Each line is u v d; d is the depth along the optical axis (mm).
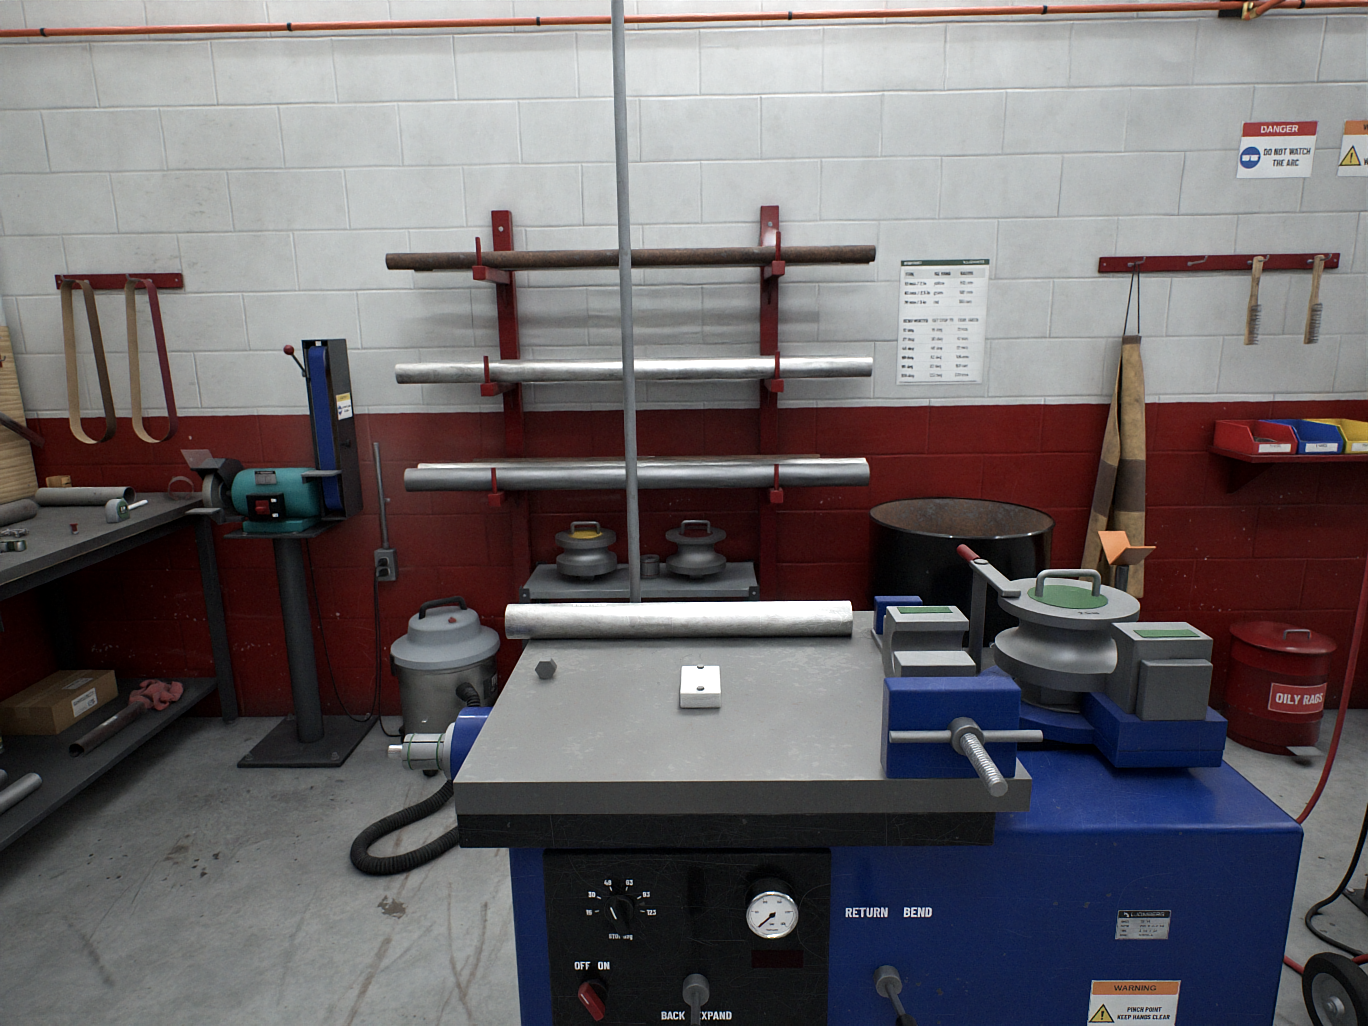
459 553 3123
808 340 2932
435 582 3149
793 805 1053
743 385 2970
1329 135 2761
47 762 2589
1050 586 1400
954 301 2893
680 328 2930
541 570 3036
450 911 2175
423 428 3022
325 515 2857
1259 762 2834
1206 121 2757
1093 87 2740
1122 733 1187
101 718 2877
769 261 2576
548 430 3016
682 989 1145
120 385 3005
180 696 3040
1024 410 2974
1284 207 2812
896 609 1318
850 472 2695
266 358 2975
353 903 2211
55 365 2993
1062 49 2717
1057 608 1299
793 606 1506
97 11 2737
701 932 1124
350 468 2857
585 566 2820
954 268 2869
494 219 2812
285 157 2827
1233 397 2953
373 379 2986
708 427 3005
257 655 3225
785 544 3095
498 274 2694
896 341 2928
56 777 2501
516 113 2785
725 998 1147
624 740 1152
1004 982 1152
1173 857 1105
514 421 2961
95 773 2531
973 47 2720
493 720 1216
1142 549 1779
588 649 1475
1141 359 2849
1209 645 1180
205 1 2725
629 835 1066
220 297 2931
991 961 1145
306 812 2629
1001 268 2869
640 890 1112
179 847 2462
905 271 2873
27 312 2953
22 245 2903
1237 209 2816
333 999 1896
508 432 2970
